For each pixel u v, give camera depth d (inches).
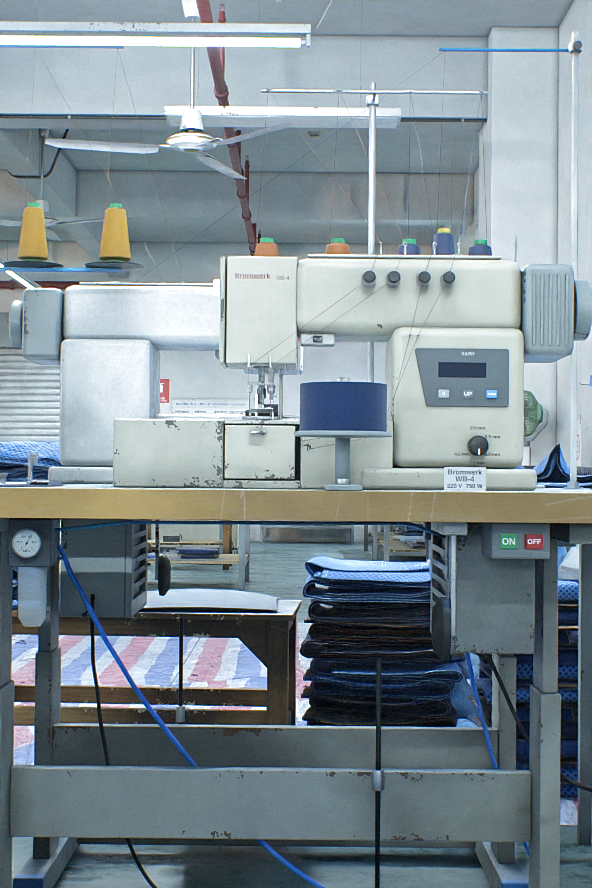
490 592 81.19
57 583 104.80
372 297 81.48
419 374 80.48
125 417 103.72
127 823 87.23
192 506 72.87
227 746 102.02
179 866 109.46
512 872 99.46
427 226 599.77
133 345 103.86
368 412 73.73
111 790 87.27
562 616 133.29
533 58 332.64
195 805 87.24
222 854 113.03
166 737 102.04
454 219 493.92
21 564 75.79
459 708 168.23
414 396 80.45
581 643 117.14
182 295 104.68
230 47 340.48
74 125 351.56
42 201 423.35
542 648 84.95
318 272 81.52
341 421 73.35
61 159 463.91
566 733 133.42
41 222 100.23
